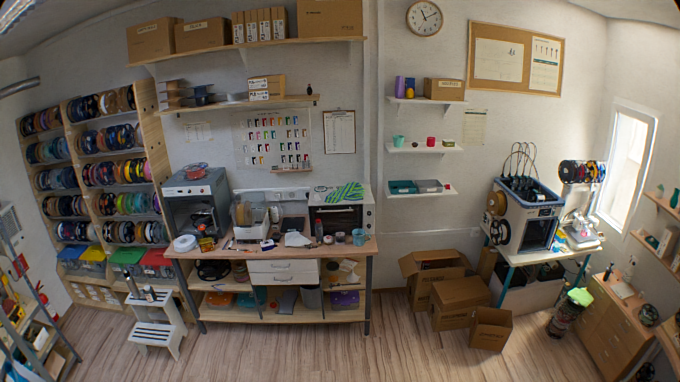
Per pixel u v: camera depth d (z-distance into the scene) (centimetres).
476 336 208.8
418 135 218.7
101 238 220.9
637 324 134.8
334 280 221.0
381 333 238.7
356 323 250.1
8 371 38.6
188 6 171.5
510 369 190.7
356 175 231.1
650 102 144.9
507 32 183.8
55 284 219.7
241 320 226.3
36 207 203.6
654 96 138.9
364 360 214.9
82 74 182.9
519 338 216.1
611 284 177.3
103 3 141.6
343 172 229.8
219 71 193.6
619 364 139.8
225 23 165.3
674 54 101.8
